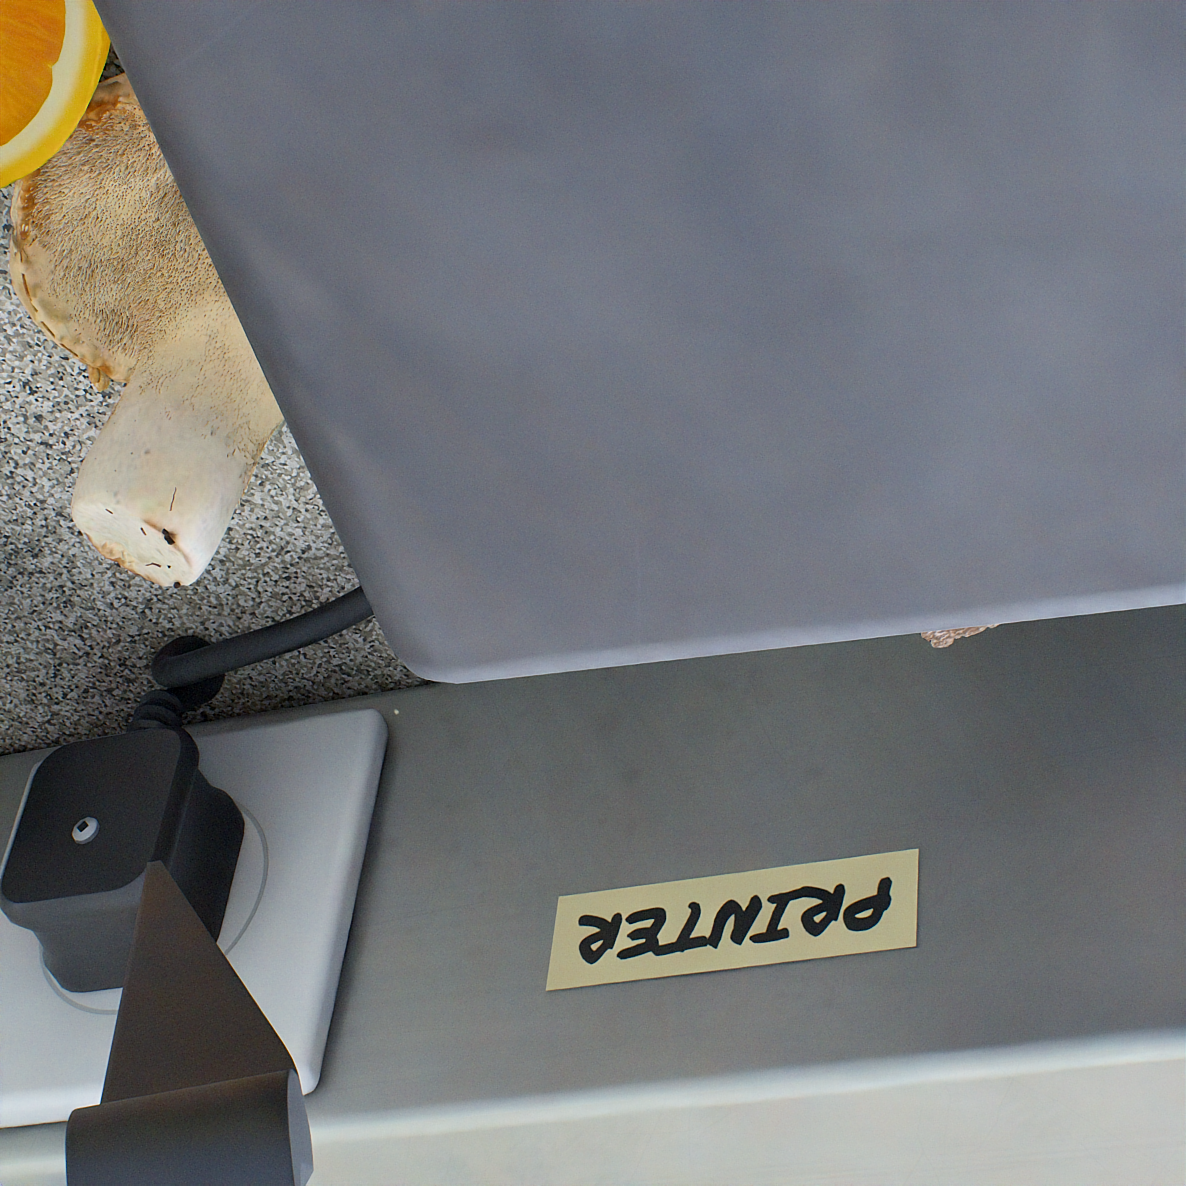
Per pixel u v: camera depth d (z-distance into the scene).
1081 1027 0.418
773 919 0.455
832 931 0.448
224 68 0.258
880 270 0.266
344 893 0.489
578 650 0.313
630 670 0.509
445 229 0.269
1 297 0.470
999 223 0.260
